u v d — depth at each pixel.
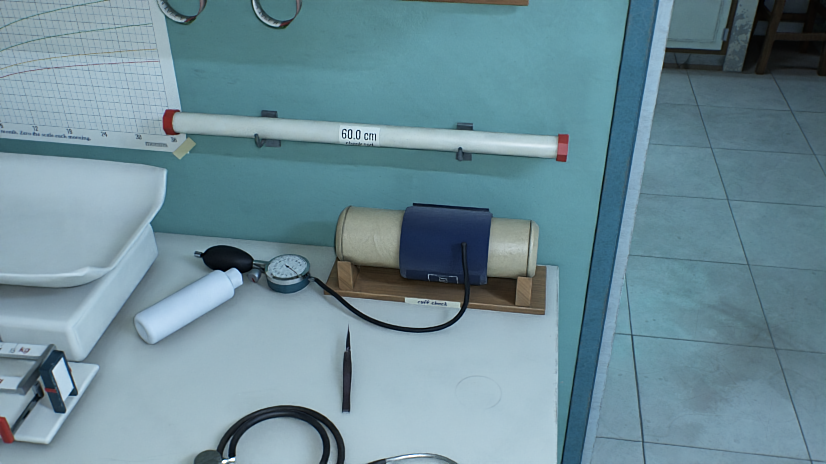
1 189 1.251
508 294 1.212
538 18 1.072
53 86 1.247
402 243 1.164
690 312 2.417
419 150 1.214
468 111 1.165
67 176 1.241
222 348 1.135
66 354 1.082
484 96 1.148
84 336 1.086
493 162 1.207
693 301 2.460
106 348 1.136
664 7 1.171
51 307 1.085
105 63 1.210
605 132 1.151
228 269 1.253
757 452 1.976
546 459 0.969
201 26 1.153
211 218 1.350
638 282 2.539
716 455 1.969
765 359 2.247
